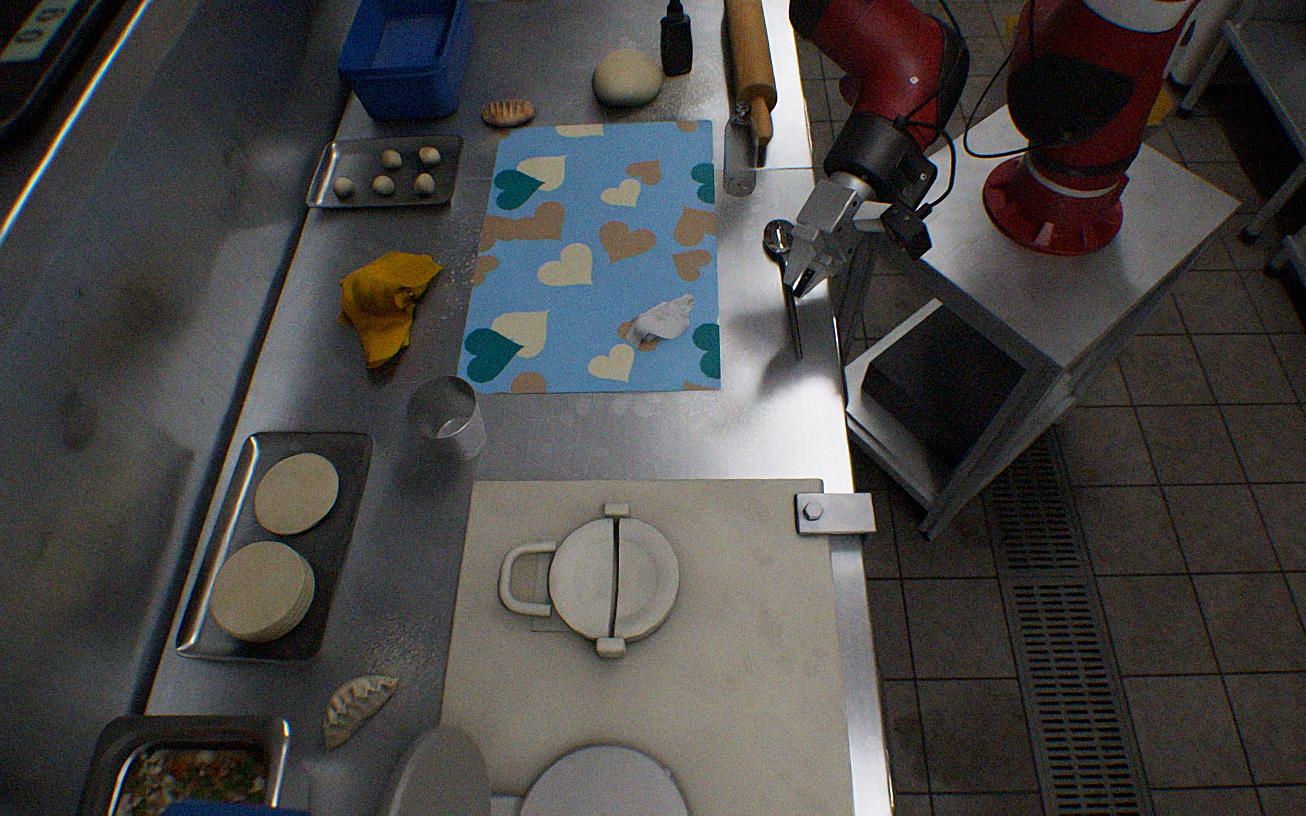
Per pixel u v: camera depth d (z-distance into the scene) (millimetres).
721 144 983
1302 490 1573
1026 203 1067
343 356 845
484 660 646
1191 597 1476
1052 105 747
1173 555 1521
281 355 851
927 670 1441
